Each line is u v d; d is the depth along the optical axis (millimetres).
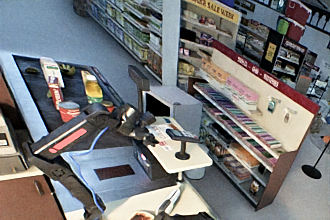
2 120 1149
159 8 3861
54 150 650
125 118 733
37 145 630
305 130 2152
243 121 2436
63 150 666
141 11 4337
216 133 2772
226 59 2625
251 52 5975
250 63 2368
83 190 796
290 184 3430
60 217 1474
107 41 5193
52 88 1336
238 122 2457
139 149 1260
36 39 3820
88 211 866
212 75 2611
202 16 3618
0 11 4123
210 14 4059
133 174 1252
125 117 732
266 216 2627
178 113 2265
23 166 1145
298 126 2195
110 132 1457
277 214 2738
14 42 3443
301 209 3026
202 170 2599
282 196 3087
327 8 9165
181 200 1245
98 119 670
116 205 1058
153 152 1172
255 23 5643
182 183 1354
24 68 1632
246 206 2624
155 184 1260
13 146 1092
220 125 2670
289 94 2142
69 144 668
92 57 4163
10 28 3753
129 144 1439
